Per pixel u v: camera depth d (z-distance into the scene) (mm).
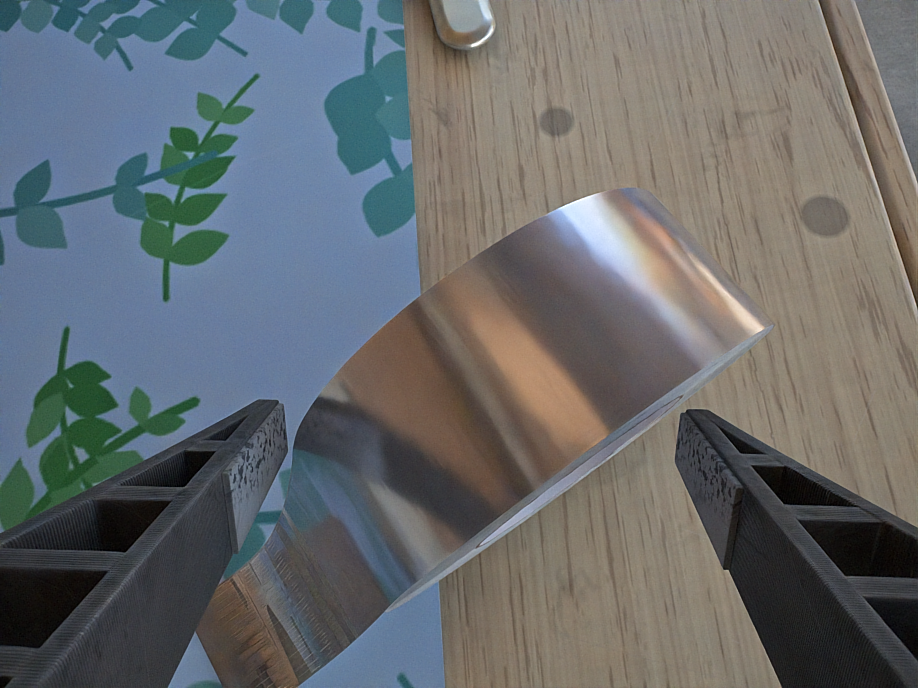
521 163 216
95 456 194
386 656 171
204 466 97
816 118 213
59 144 231
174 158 225
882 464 178
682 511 178
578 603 173
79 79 240
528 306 99
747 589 91
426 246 209
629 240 108
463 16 227
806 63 219
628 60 225
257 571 176
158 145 228
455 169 217
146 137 229
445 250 208
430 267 207
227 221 216
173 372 201
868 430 181
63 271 215
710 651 167
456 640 172
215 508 94
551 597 174
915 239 198
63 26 248
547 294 100
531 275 101
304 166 220
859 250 197
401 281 204
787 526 82
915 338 188
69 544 86
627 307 100
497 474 94
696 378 110
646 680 166
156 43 242
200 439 106
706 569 173
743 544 93
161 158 226
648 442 184
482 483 95
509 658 170
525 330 98
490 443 95
